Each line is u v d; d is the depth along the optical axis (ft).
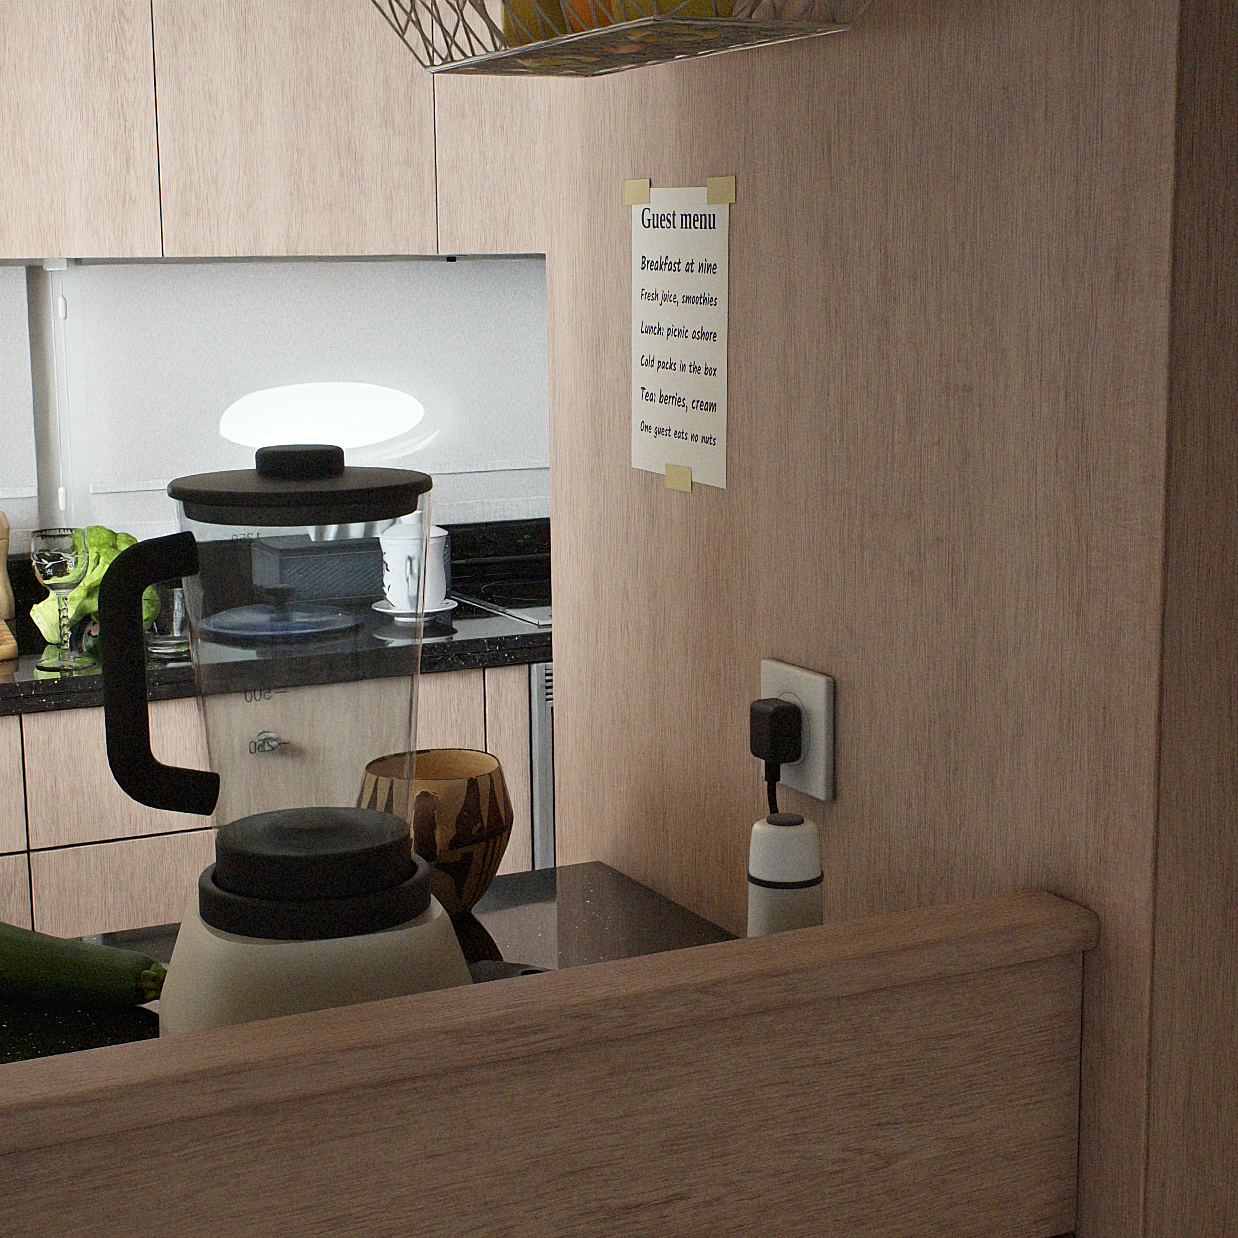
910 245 4.264
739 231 4.861
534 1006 3.424
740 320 4.891
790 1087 3.676
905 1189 3.819
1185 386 3.631
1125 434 3.707
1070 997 3.925
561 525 5.853
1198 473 3.671
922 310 4.246
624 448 5.471
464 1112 3.403
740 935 5.135
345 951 3.774
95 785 8.618
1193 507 3.677
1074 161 3.793
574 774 5.912
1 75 9.190
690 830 5.321
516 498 11.283
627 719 5.587
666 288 5.193
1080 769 3.921
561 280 5.723
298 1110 3.276
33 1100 3.066
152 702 8.674
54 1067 3.187
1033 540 3.989
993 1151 3.896
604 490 5.595
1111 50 3.656
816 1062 3.693
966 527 4.175
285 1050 3.245
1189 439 3.652
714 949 3.696
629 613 5.525
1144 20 3.576
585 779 5.851
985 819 4.199
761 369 4.825
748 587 4.960
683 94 5.041
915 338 4.276
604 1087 3.512
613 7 4.155
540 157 10.342
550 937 5.130
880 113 4.320
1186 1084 3.861
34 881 8.564
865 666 4.541
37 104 9.273
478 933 5.167
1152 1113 3.834
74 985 4.657
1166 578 3.673
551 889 5.522
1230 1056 3.899
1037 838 4.054
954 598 4.230
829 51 4.468
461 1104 3.399
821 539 4.657
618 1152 3.541
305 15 9.736
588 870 5.690
